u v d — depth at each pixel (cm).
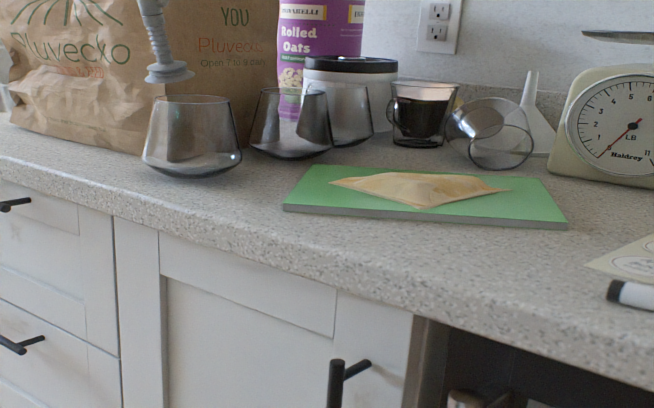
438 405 61.8
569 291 46.7
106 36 77.8
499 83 107.7
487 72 108.4
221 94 81.1
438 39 111.1
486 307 45.7
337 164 81.8
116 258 76.8
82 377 90.3
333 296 58.5
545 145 91.3
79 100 83.7
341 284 52.9
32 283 90.2
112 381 84.3
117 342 81.3
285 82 110.8
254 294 64.5
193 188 68.7
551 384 49.8
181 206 62.7
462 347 53.6
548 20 100.7
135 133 80.0
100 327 82.7
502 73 107.0
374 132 98.2
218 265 66.5
